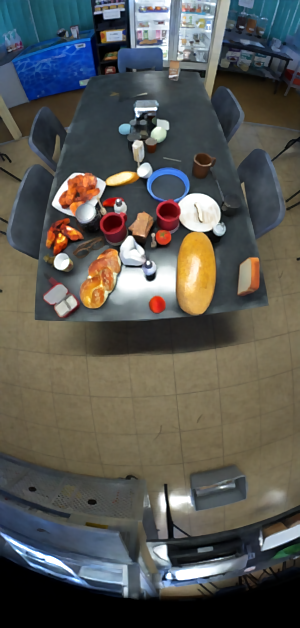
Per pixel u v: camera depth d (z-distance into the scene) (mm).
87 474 880
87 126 1048
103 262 709
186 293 661
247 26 1801
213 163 915
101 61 2095
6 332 1254
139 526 382
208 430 1104
